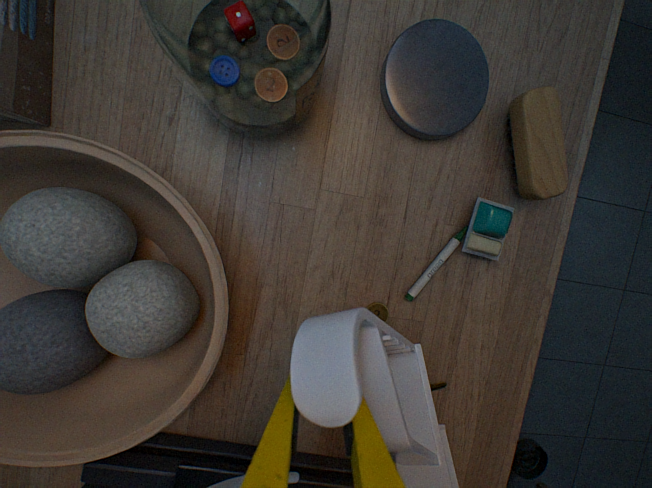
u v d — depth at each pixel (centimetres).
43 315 17.8
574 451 147.2
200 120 23.3
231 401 26.1
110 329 17.0
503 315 28.9
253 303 25.5
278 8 20.5
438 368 28.6
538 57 26.6
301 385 9.7
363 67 24.6
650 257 140.9
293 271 25.6
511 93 26.6
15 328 17.0
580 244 134.9
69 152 16.7
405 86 23.8
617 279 139.7
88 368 19.7
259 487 7.6
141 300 17.5
